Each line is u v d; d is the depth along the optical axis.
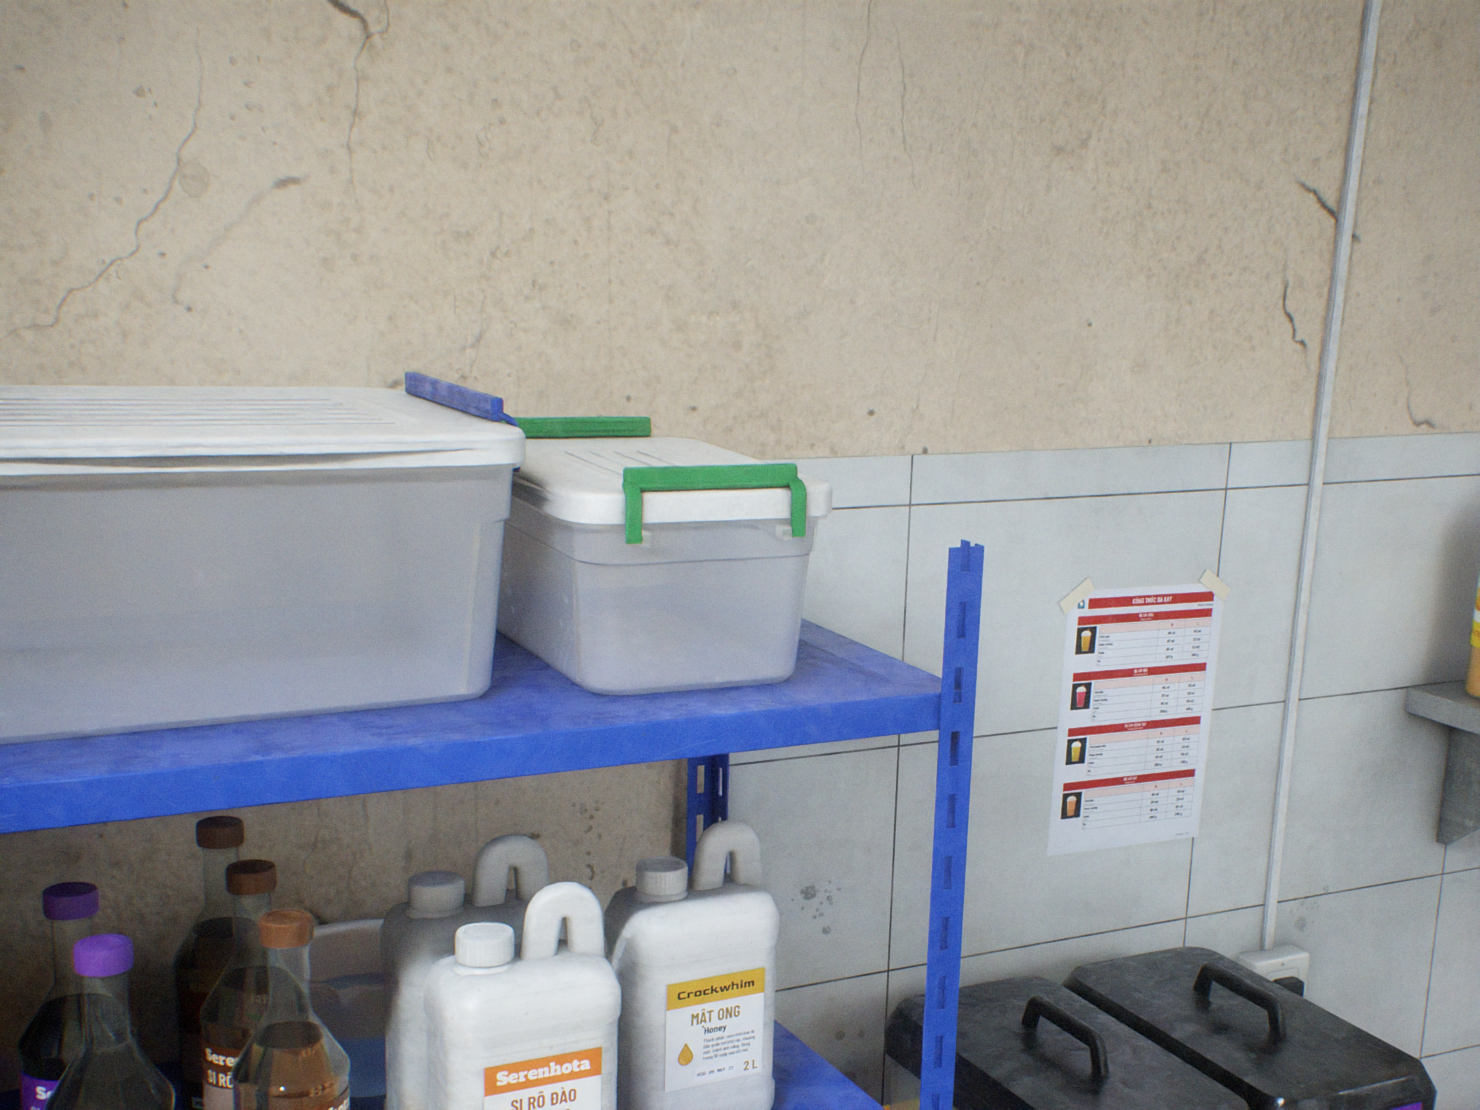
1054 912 2.189
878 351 1.901
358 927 1.727
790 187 1.813
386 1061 1.563
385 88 1.618
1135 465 2.084
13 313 1.530
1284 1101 1.820
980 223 1.921
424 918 1.504
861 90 1.823
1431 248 2.212
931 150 1.874
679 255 1.776
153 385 1.589
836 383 1.887
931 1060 1.555
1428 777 2.428
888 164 1.856
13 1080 1.678
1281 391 2.161
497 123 1.668
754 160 1.789
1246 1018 1.985
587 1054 1.431
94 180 1.534
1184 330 2.075
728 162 1.777
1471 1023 2.585
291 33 1.575
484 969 1.405
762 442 1.864
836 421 1.898
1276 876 2.336
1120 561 2.108
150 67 1.534
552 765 1.329
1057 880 2.180
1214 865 2.291
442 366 1.696
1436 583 2.348
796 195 1.817
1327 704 2.313
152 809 1.207
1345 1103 1.841
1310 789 2.335
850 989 2.077
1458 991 2.557
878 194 1.858
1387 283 2.194
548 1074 1.420
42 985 1.669
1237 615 2.209
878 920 2.072
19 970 1.656
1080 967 2.104
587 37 1.688
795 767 1.971
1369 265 2.175
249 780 1.231
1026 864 2.152
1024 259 1.956
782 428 1.871
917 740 2.037
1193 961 2.127
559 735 1.325
